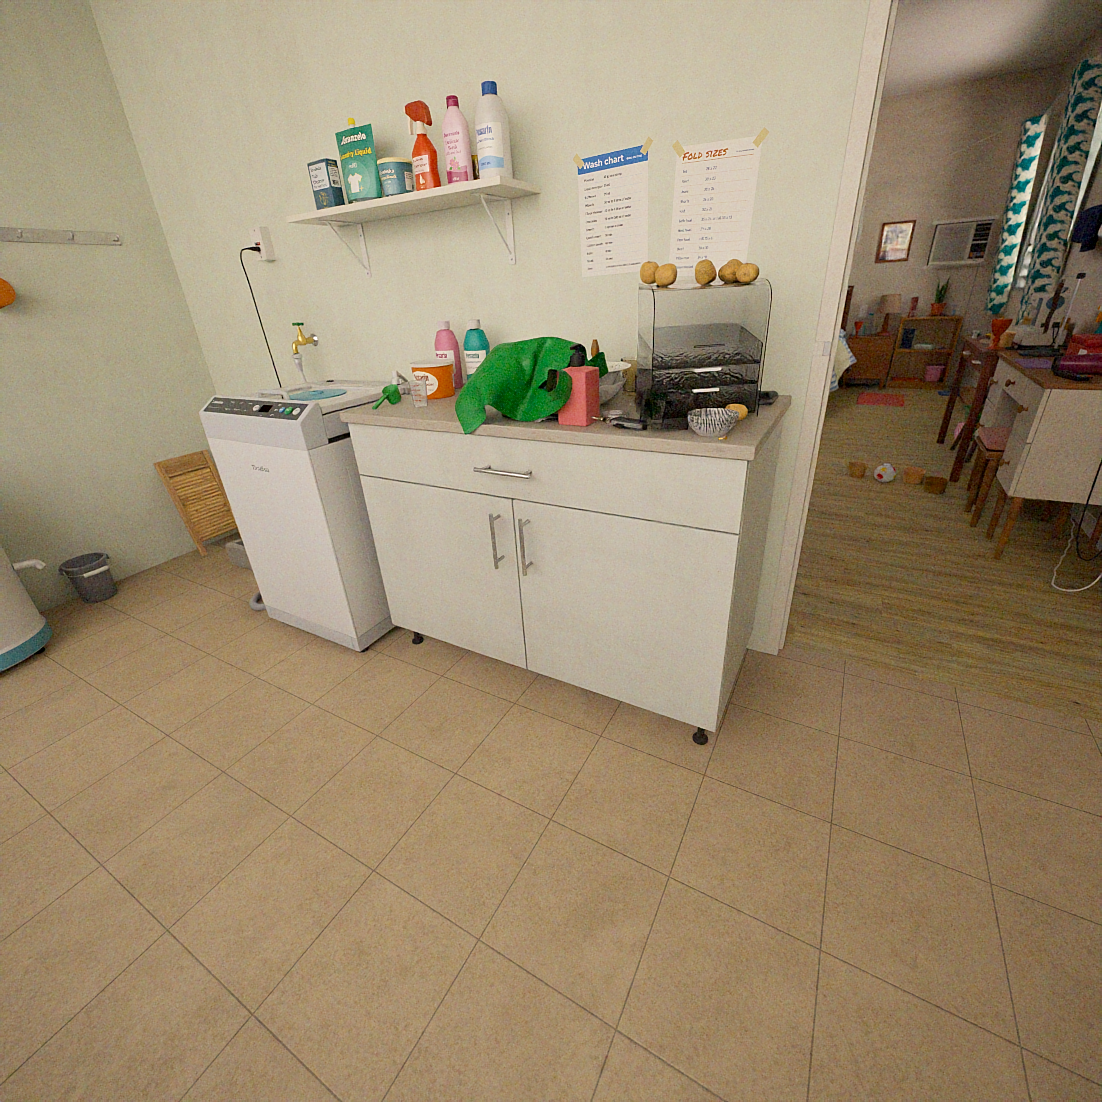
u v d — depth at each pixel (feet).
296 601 6.457
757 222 4.338
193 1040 3.059
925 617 6.374
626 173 4.667
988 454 7.912
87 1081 2.921
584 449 4.003
